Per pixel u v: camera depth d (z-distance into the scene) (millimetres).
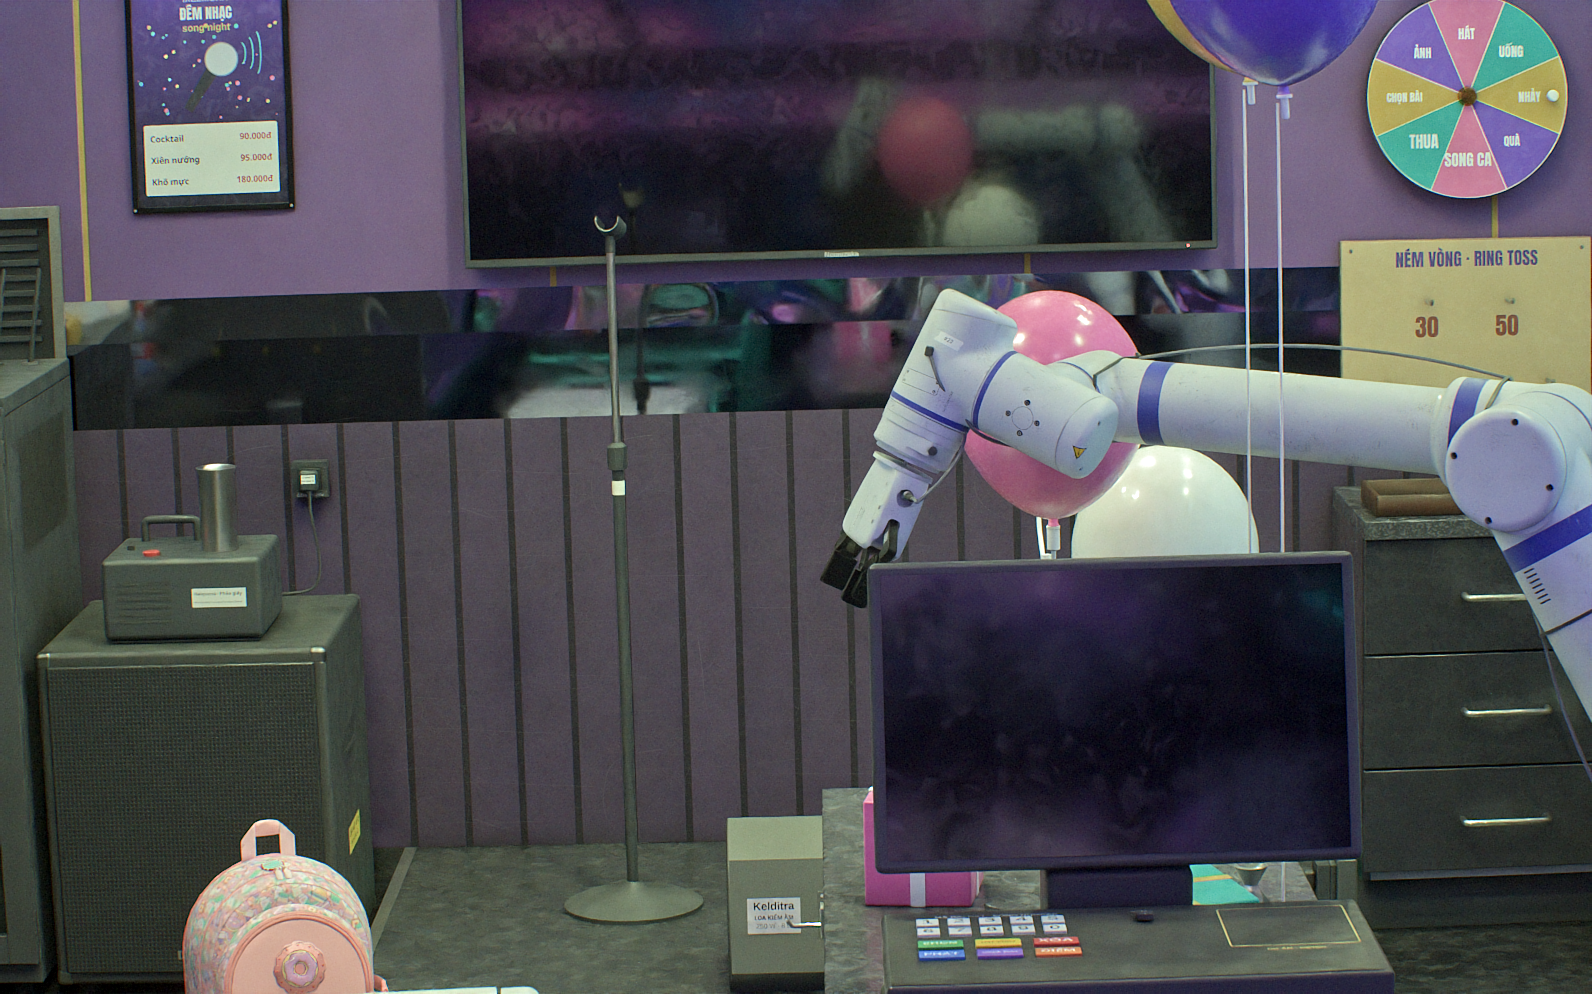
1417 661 6794
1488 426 3882
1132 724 3659
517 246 7037
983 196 7021
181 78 7055
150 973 6706
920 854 3649
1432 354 7125
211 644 6664
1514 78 7016
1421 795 6833
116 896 6675
